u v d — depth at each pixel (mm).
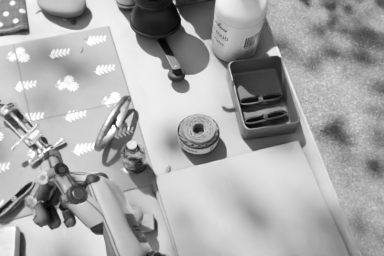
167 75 1049
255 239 928
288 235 933
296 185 972
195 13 1139
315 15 2006
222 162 984
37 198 673
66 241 929
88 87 1053
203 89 1064
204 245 920
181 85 1065
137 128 1020
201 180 968
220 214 943
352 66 1921
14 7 1116
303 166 988
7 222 938
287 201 959
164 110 1041
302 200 961
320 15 2007
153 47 1099
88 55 1083
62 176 642
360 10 2024
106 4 1138
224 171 977
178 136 975
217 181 968
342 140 1799
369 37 1975
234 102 1027
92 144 1003
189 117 976
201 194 957
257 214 946
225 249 918
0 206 932
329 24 1992
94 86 1054
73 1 1090
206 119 976
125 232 643
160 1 1008
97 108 1035
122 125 1022
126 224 651
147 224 929
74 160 989
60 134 1009
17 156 988
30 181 953
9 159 985
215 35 1038
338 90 1878
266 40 1118
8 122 993
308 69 1908
